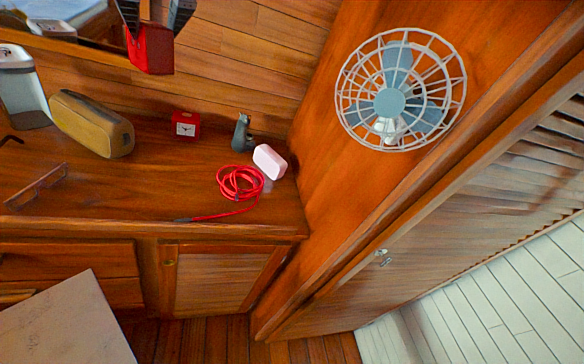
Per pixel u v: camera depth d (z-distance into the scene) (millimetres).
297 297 777
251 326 1232
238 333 1231
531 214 566
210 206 694
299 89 915
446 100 348
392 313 1183
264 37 765
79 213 559
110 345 408
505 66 302
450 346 914
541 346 686
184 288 872
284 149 1023
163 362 1060
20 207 524
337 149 654
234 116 950
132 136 680
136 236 585
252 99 911
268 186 832
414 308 1075
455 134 353
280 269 946
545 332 681
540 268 707
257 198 767
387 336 1195
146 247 667
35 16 625
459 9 369
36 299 417
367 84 563
